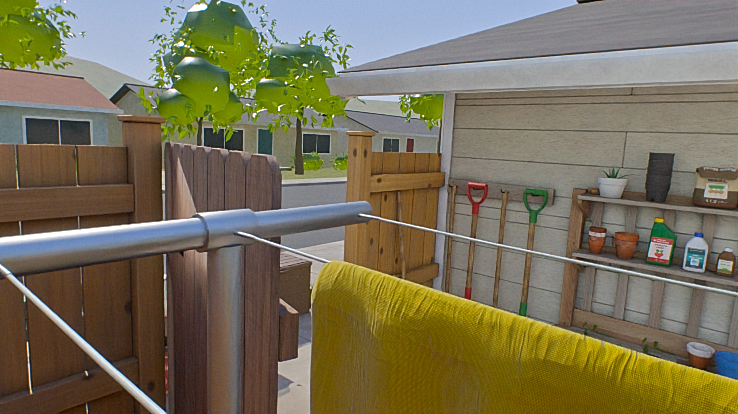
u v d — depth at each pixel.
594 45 1.847
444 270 3.046
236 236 0.635
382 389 0.452
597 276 2.439
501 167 2.734
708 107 2.080
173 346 1.560
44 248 0.470
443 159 2.964
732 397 0.285
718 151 2.069
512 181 2.698
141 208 1.513
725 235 2.077
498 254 2.685
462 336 0.399
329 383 0.515
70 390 1.428
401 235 2.652
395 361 0.439
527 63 1.910
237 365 0.669
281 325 0.825
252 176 0.856
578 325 2.473
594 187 2.414
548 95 2.527
